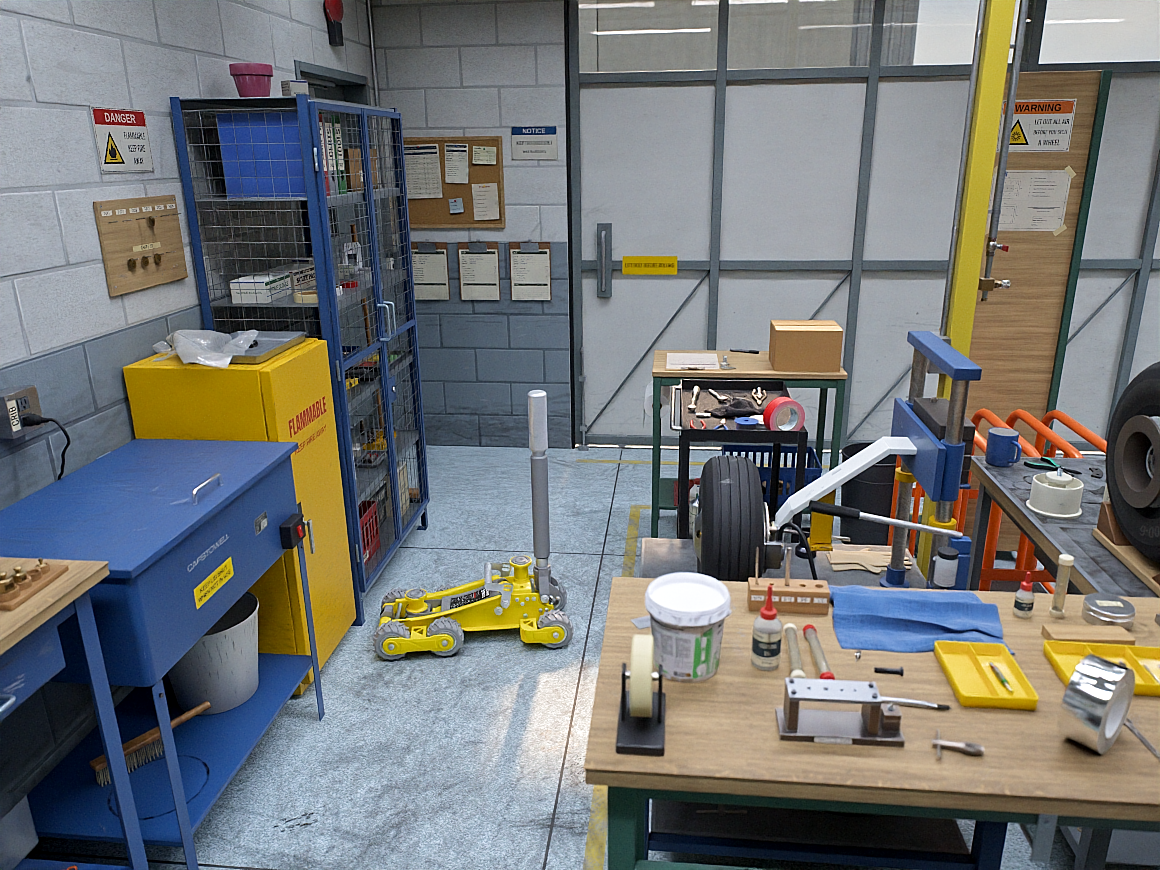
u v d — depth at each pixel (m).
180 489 2.090
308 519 2.699
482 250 4.741
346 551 3.023
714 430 2.814
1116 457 1.859
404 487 3.628
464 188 4.652
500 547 3.818
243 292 2.875
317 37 3.773
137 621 1.740
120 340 2.475
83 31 2.296
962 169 2.340
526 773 2.426
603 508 4.220
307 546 2.696
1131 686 1.184
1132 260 4.490
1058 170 3.111
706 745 1.199
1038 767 1.148
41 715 2.193
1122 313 4.615
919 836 2.011
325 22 3.857
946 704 1.280
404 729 2.619
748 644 1.442
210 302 2.953
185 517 1.928
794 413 2.848
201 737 2.261
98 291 2.376
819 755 1.176
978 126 2.282
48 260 2.182
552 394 4.980
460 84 4.500
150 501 2.020
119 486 2.114
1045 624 1.491
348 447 2.983
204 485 2.030
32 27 2.112
